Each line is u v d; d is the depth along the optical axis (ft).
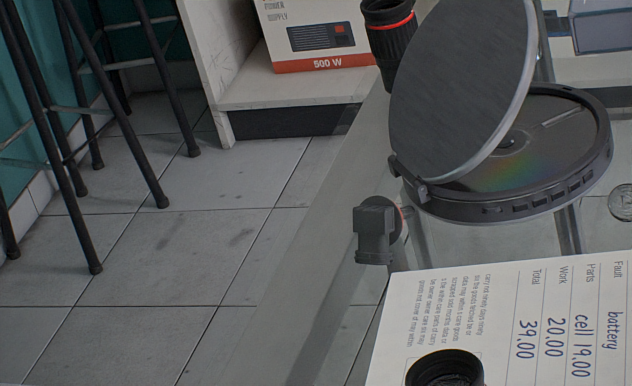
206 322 8.505
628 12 3.407
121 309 8.833
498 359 2.635
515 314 2.731
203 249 9.170
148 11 10.870
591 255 2.825
